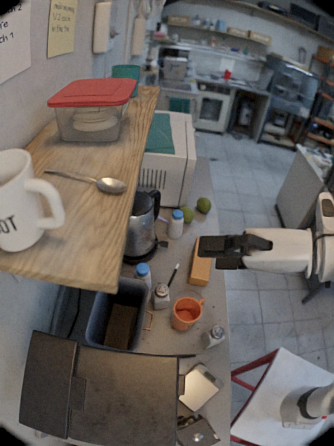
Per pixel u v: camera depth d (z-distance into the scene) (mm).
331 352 1396
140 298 671
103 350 342
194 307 683
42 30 300
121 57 1008
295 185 2096
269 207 2533
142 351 625
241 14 2486
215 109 3770
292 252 285
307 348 1445
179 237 933
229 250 318
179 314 715
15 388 329
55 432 212
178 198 990
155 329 678
